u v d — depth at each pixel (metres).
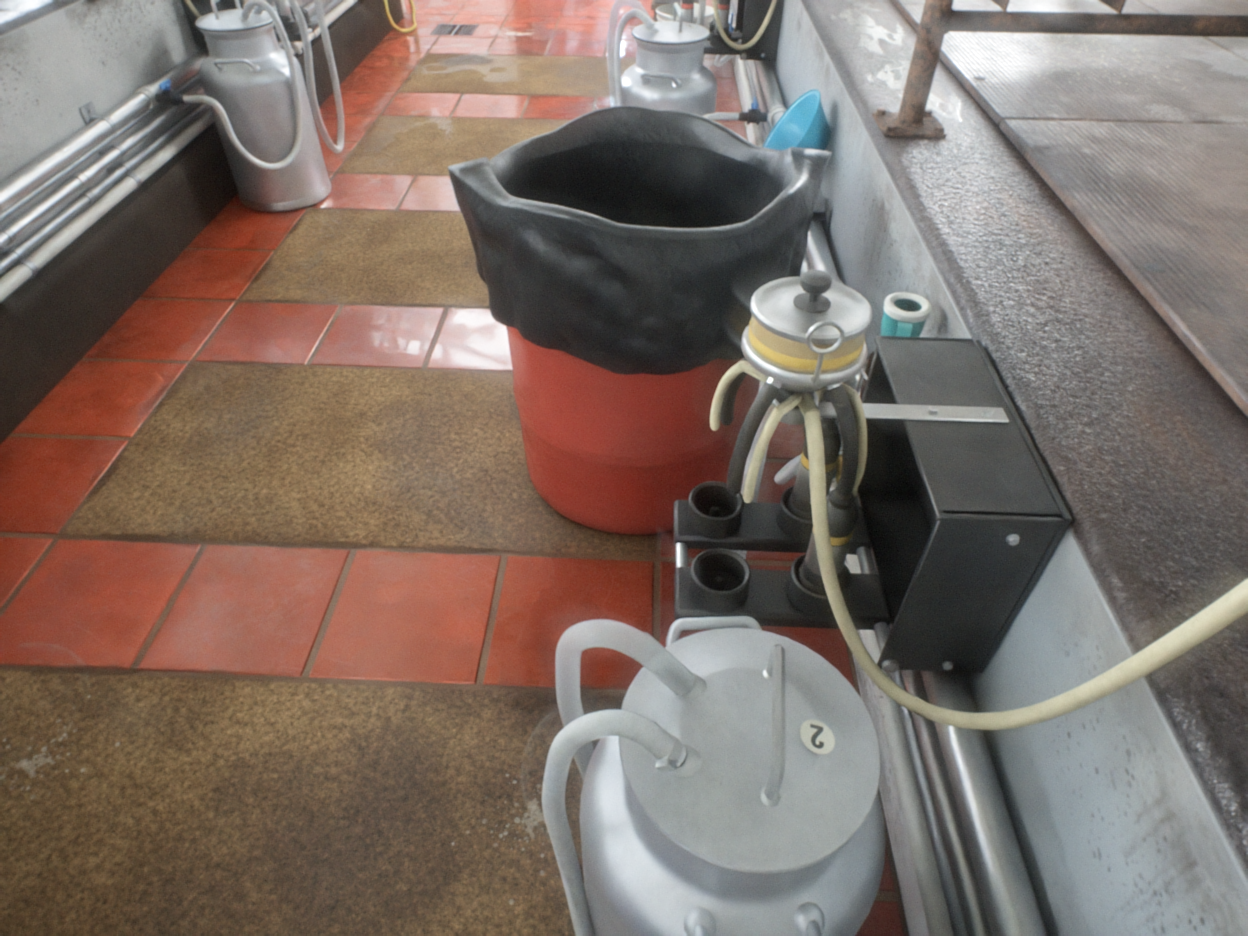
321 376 2.159
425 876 1.214
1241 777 0.561
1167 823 0.610
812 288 0.756
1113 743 0.682
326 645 1.521
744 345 0.809
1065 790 0.755
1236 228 1.156
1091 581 0.724
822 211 1.843
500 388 2.125
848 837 0.675
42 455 1.914
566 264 1.261
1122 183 1.271
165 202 2.566
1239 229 1.154
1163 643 0.575
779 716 0.682
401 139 3.431
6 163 2.011
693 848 0.667
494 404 2.074
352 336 2.303
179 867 1.221
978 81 1.647
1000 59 1.763
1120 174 1.298
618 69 2.538
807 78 2.159
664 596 1.614
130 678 1.464
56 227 2.121
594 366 1.408
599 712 0.682
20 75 2.046
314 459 1.911
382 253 2.674
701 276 1.254
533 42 4.538
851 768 0.716
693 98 2.534
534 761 1.352
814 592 0.954
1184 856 0.590
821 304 0.774
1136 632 0.663
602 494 1.644
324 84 3.767
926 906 0.930
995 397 0.893
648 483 1.607
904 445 1.093
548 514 1.782
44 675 1.468
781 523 1.067
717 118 2.412
